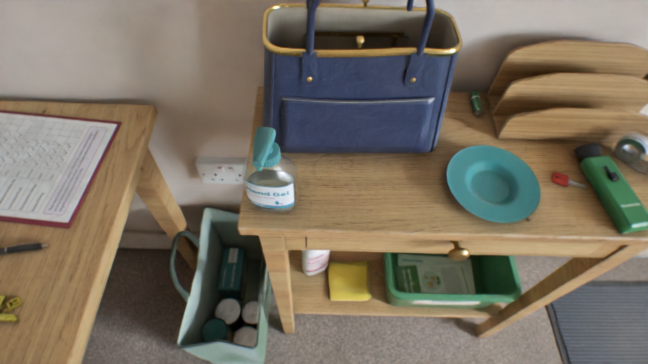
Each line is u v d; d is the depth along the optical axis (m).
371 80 0.545
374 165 0.655
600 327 1.303
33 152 0.720
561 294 0.889
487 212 0.594
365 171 0.648
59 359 0.540
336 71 0.532
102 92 0.800
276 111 0.587
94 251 0.625
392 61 0.522
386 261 1.032
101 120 0.766
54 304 0.580
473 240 0.604
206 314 1.147
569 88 0.653
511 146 0.684
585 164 0.645
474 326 1.300
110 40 0.695
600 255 0.711
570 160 0.671
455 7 0.632
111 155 0.726
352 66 0.526
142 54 0.719
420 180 0.641
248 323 1.194
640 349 1.269
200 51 0.711
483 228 0.597
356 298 1.128
